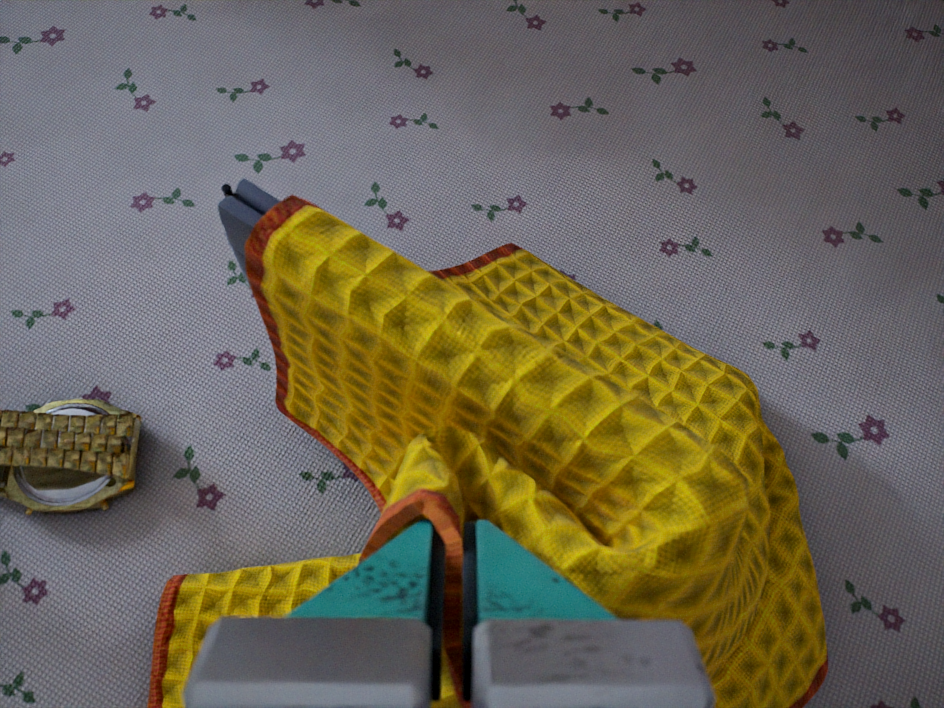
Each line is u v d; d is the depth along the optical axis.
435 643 0.096
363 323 0.138
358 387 0.167
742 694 0.192
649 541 0.124
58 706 0.201
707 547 0.121
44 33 0.293
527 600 0.094
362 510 0.226
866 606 0.224
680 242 0.268
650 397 0.215
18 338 0.241
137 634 0.209
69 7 0.299
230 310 0.251
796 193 0.279
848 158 0.287
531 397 0.129
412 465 0.130
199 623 0.198
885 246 0.274
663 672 0.077
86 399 0.229
